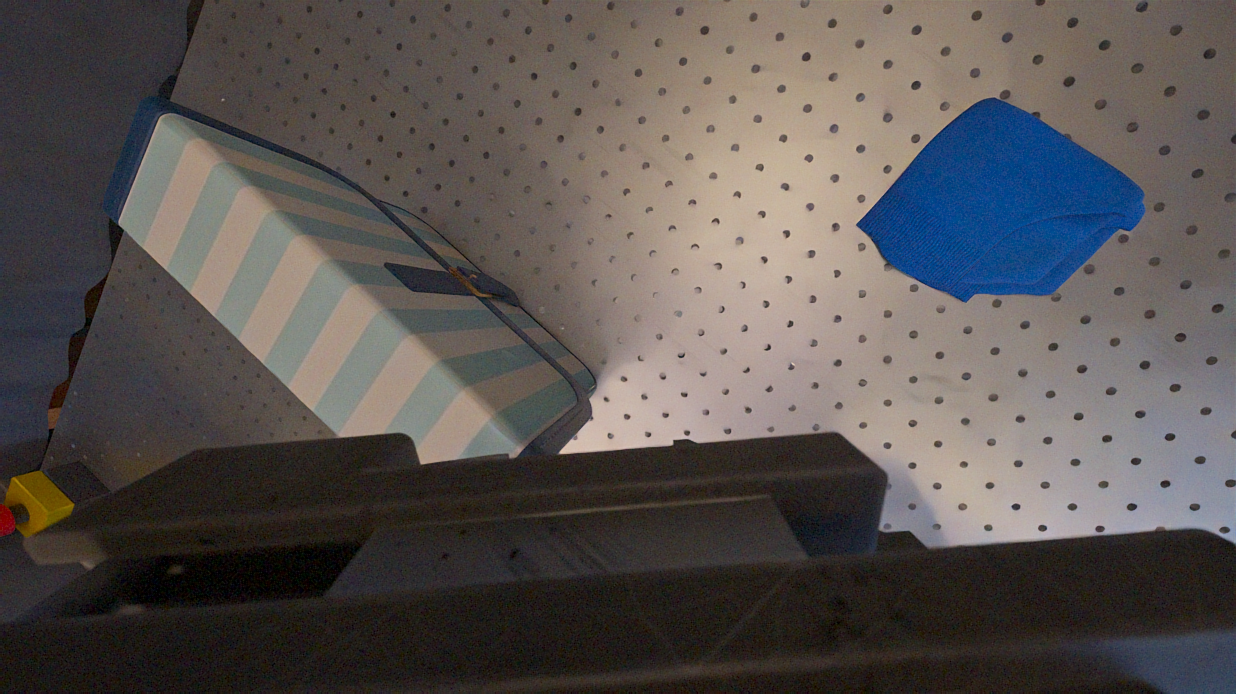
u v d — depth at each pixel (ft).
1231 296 0.812
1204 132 0.783
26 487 1.530
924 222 0.883
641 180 1.025
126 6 1.119
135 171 0.618
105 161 1.296
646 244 1.048
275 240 0.585
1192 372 0.845
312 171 0.805
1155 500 0.895
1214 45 0.761
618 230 1.058
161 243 0.631
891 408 0.982
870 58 0.880
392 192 1.183
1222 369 0.834
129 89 1.250
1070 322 0.877
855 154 0.915
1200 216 0.803
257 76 1.220
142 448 1.600
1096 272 0.854
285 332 0.606
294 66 1.188
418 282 0.720
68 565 1.784
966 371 0.935
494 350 0.728
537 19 1.018
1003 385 0.923
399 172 1.168
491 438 0.559
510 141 1.083
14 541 1.740
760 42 0.921
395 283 0.666
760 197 0.972
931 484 0.990
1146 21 0.776
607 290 1.090
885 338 0.961
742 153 0.965
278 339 0.611
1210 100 0.774
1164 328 0.844
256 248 0.594
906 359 0.958
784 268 0.985
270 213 0.584
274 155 0.738
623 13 0.973
